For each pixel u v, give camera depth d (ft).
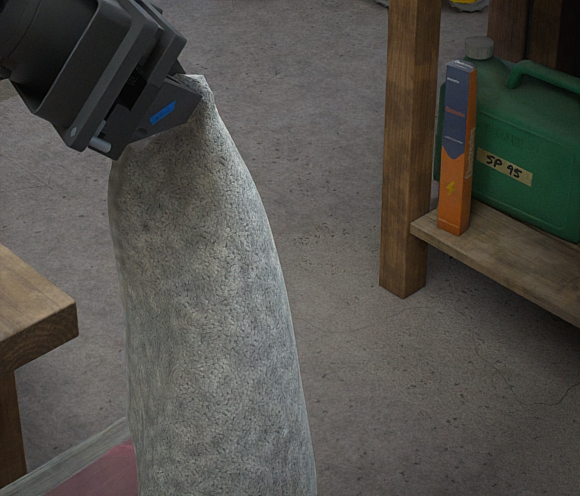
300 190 9.297
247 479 2.596
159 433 2.659
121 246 2.624
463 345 7.912
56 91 2.174
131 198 2.529
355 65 10.723
